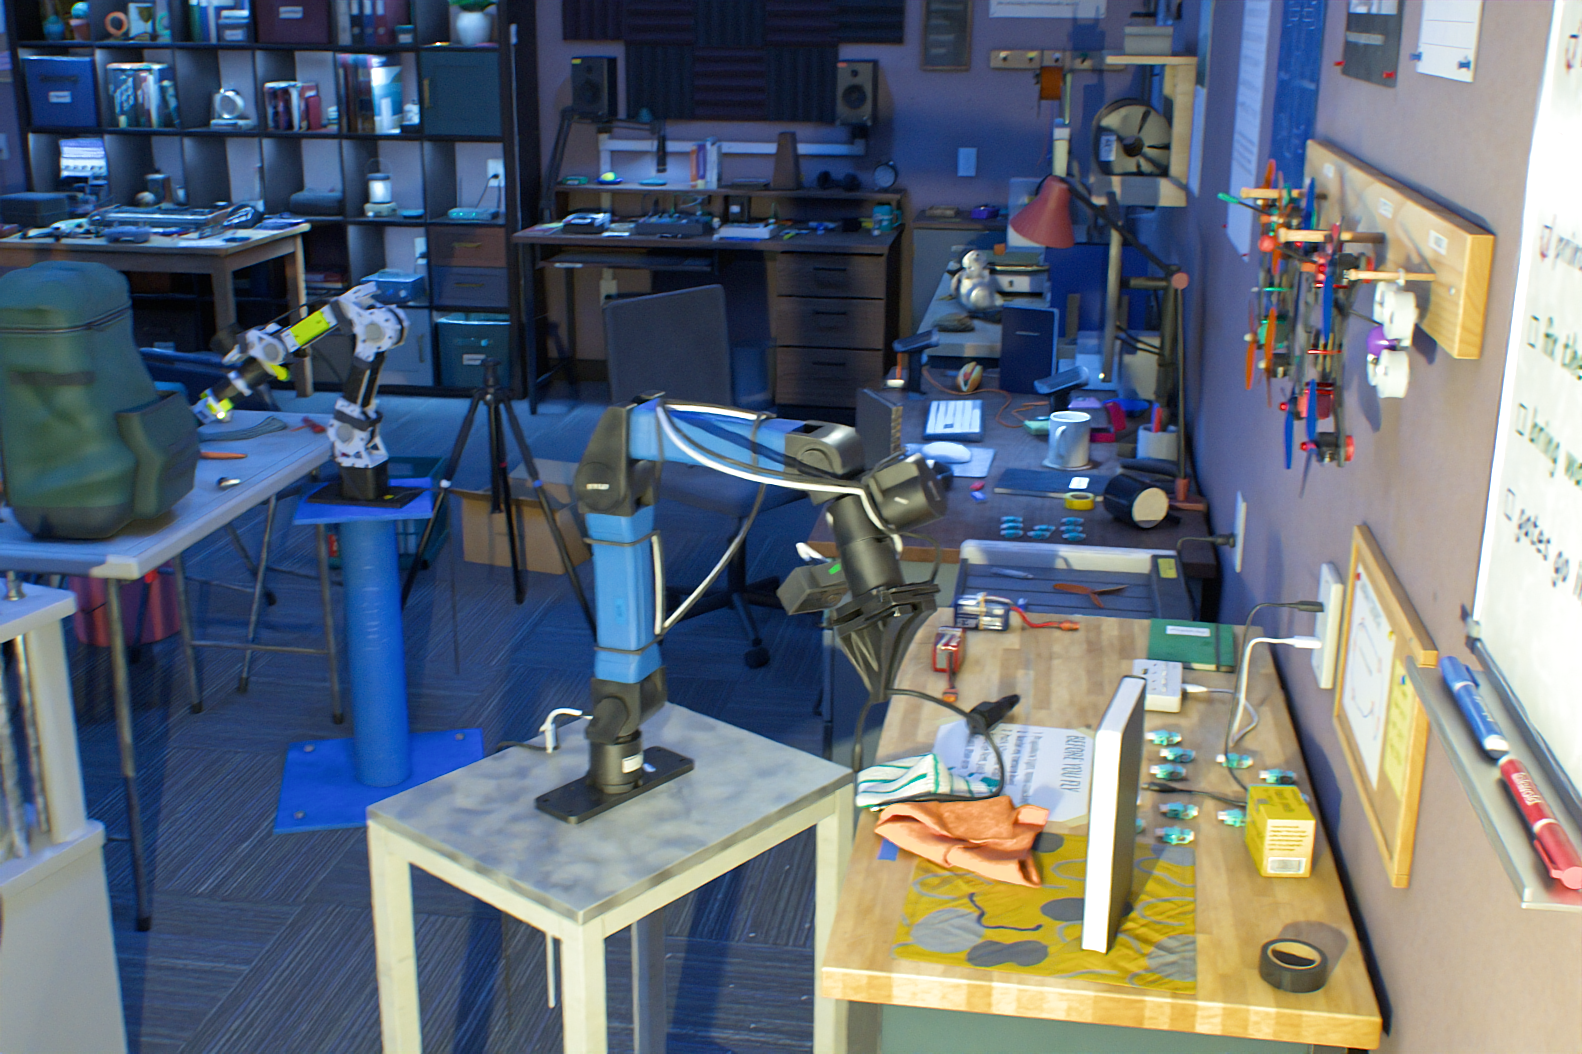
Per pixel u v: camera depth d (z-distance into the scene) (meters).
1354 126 1.836
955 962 1.459
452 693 4.213
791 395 6.802
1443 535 1.328
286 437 3.655
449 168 7.323
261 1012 2.888
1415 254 1.396
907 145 7.130
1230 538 2.682
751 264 7.378
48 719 2.375
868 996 1.452
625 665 1.901
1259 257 2.617
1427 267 1.349
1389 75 1.624
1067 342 4.165
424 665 4.388
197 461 3.125
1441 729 1.040
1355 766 1.575
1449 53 1.388
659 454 1.812
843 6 6.969
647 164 7.323
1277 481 2.294
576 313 7.564
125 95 7.214
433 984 2.974
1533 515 1.055
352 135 7.048
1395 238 1.483
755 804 1.951
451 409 7.099
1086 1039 1.459
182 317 7.410
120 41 7.145
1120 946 1.486
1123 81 6.923
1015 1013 1.435
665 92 7.203
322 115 7.483
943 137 7.097
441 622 4.689
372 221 7.142
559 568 5.077
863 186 7.207
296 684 4.260
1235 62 3.175
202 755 3.860
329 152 7.526
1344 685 1.668
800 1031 2.847
